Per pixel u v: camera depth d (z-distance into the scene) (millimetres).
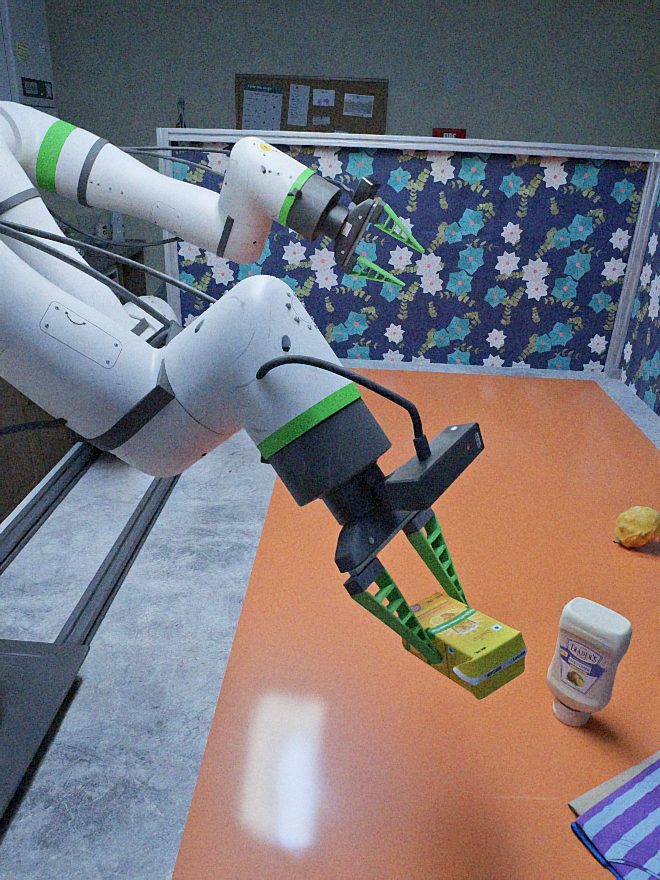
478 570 973
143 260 3645
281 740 685
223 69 3228
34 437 2434
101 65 3235
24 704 670
